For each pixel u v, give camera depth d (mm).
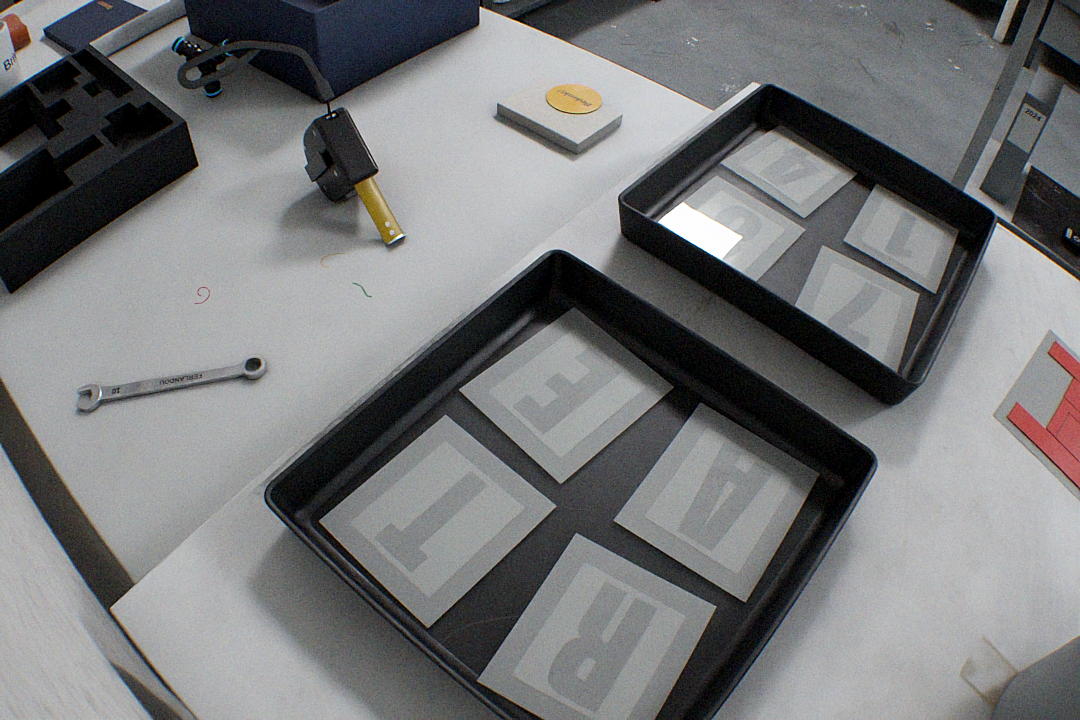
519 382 377
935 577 326
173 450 435
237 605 303
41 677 186
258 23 640
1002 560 331
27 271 508
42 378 459
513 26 758
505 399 370
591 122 633
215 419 451
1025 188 1741
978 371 405
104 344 480
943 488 356
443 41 728
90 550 539
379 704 283
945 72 2419
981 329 426
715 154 500
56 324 489
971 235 473
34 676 180
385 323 504
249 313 504
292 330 497
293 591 310
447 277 532
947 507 349
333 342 492
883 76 2319
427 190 586
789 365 399
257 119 641
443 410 368
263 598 306
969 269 428
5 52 631
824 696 291
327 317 505
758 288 393
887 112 2168
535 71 702
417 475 343
